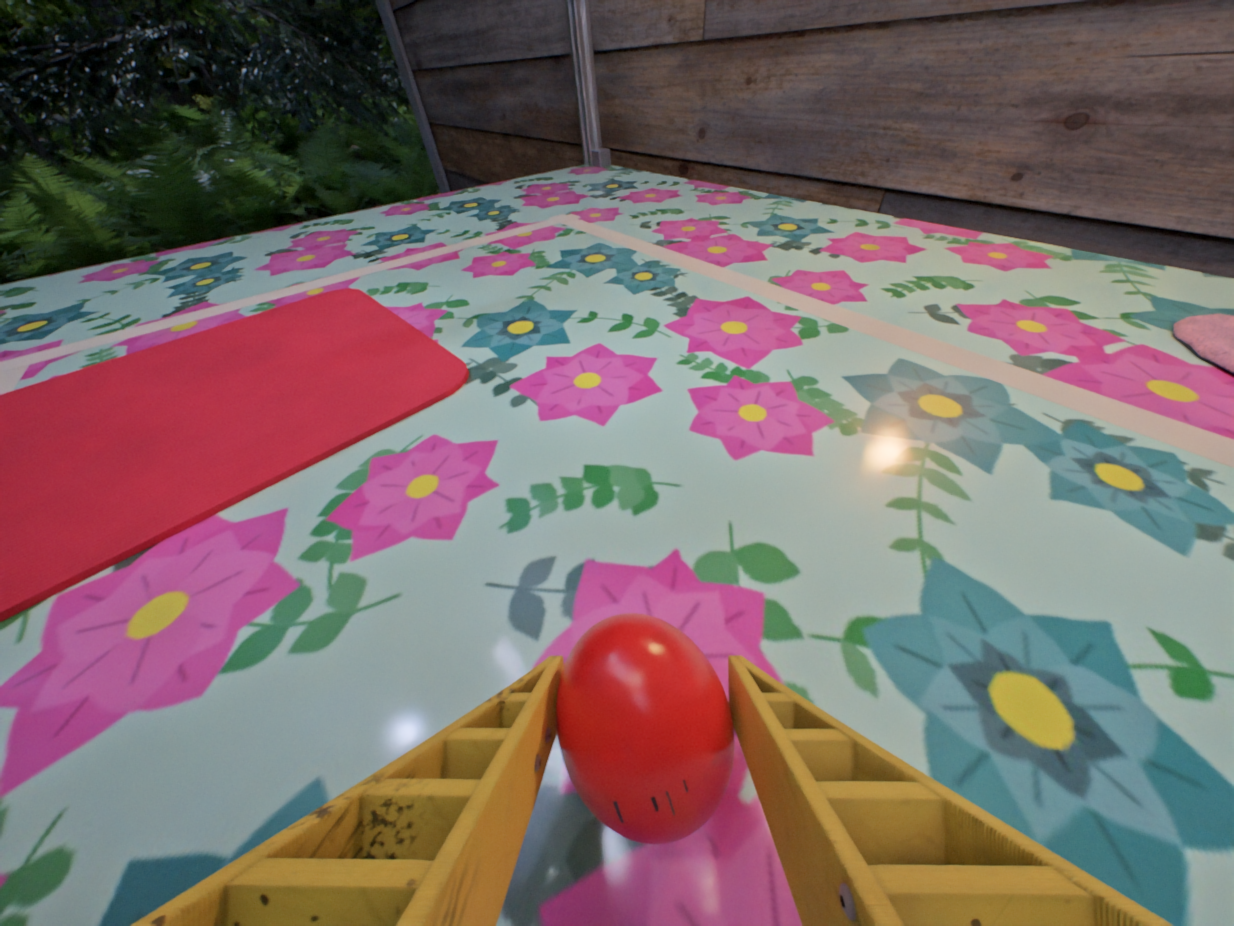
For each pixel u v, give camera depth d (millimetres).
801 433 222
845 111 559
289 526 196
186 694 144
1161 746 118
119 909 107
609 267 416
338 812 58
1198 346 252
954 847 57
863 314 315
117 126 4680
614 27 786
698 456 214
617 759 83
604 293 370
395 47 1594
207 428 250
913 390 244
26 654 158
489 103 1282
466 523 191
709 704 92
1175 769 115
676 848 109
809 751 73
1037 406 227
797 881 62
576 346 304
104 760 131
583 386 266
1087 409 223
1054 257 371
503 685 140
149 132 4364
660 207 569
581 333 318
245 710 139
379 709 137
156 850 115
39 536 195
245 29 3726
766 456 211
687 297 354
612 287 379
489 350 307
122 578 180
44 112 4278
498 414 250
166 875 111
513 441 231
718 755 91
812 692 133
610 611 157
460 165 1690
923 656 139
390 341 318
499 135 1334
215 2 3723
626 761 83
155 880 110
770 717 81
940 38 459
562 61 947
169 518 198
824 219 489
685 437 225
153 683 147
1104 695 128
